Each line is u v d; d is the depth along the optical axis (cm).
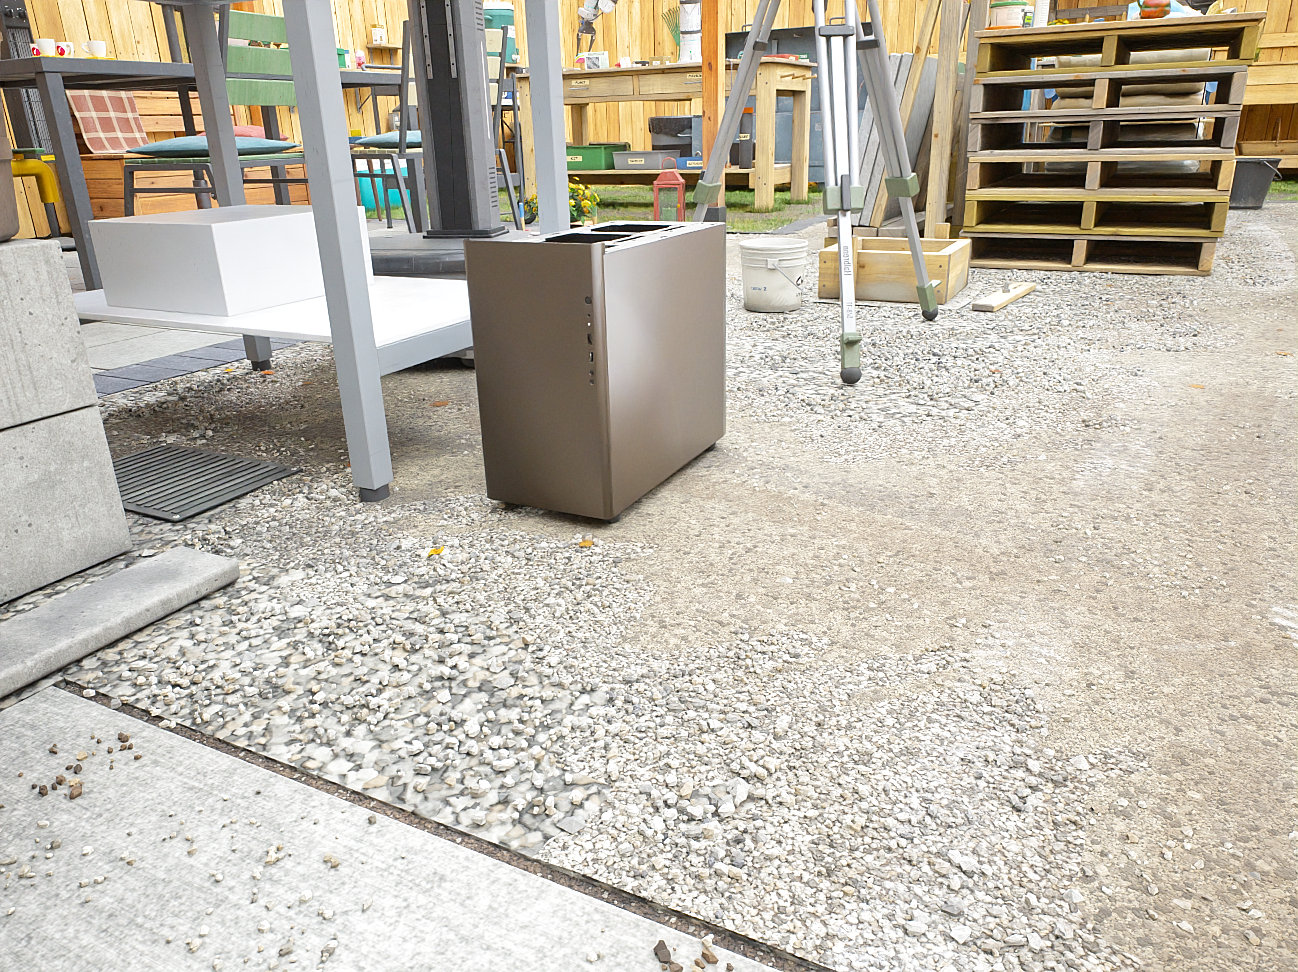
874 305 272.6
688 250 133.9
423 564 117.5
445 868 68.9
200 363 227.2
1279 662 91.0
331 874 68.6
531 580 112.5
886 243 304.2
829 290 283.7
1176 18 284.5
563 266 114.3
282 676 94.5
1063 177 397.9
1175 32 293.5
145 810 75.8
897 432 161.7
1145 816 71.6
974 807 73.3
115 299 164.8
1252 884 65.0
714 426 151.9
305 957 61.8
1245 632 96.3
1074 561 112.8
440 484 143.7
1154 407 171.3
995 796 74.4
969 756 78.5
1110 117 302.5
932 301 247.9
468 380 203.7
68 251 475.7
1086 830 70.6
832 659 93.8
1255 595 103.6
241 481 146.4
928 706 86.1
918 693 88.1
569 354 118.2
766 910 64.3
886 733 82.5
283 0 115.4
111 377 216.3
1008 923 62.7
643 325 124.8
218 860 70.3
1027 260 336.5
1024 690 88.0
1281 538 117.1
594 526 127.0
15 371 107.5
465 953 61.7
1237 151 717.1
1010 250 373.5
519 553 118.6
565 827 72.5
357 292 128.1
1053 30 300.1
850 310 190.9
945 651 95.0
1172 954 59.8
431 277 201.6
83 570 119.5
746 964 60.3
